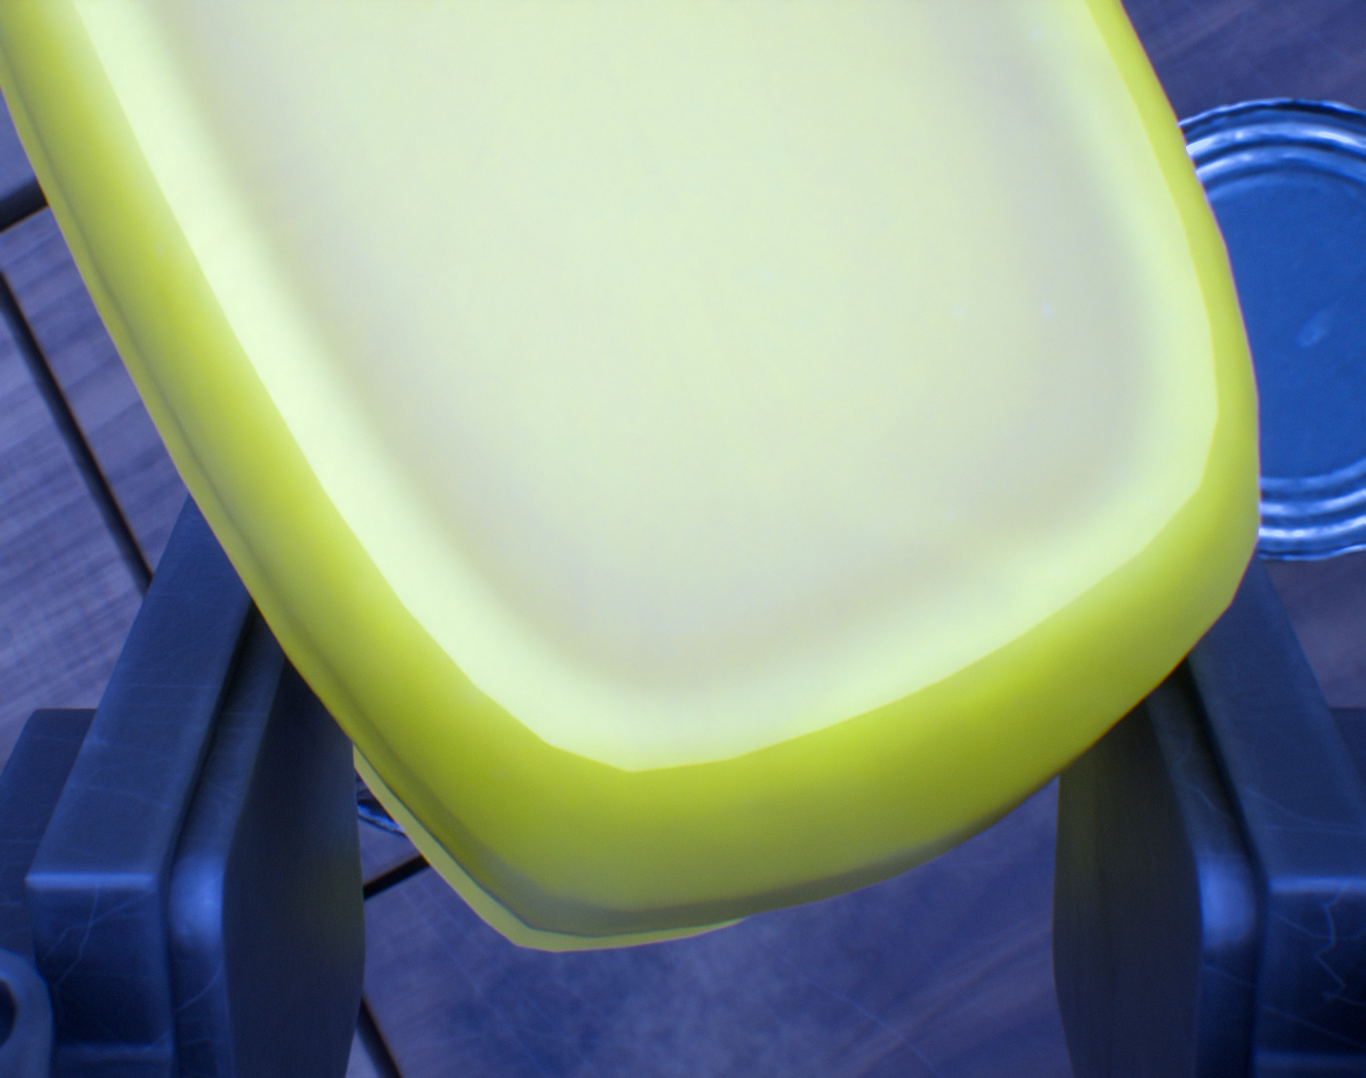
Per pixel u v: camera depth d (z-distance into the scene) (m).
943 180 0.101
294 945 0.121
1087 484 0.098
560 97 0.102
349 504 0.097
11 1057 0.094
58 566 0.551
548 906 0.106
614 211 0.101
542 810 0.097
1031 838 0.512
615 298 0.100
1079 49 0.102
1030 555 0.097
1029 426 0.099
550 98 0.102
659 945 0.522
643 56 0.102
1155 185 0.101
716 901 0.104
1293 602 0.508
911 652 0.096
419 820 0.113
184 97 0.101
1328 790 0.104
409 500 0.097
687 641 0.097
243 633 0.120
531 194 0.101
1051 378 0.100
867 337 0.100
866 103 0.102
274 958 0.116
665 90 0.102
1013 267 0.101
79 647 0.548
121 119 0.101
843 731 0.096
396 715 0.100
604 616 0.097
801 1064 0.516
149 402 0.110
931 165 0.102
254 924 0.111
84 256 0.111
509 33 0.103
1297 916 0.098
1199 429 0.098
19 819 0.120
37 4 0.103
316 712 0.129
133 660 0.117
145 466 0.549
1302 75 0.516
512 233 0.101
